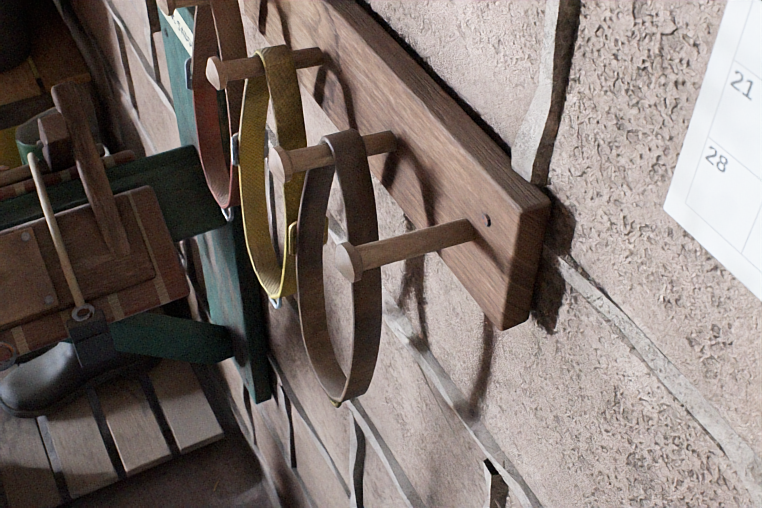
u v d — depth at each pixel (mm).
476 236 480
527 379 536
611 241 412
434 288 617
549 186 443
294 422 1190
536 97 418
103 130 1969
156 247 970
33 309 902
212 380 1719
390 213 644
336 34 561
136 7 1117
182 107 1028
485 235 471
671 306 387
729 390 371
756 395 356
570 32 387
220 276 1161
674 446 421
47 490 1477
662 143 358
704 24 316
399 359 732
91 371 1595
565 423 512
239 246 1032
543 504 574
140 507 1530
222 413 1668
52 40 1803
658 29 338
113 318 945
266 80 620
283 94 580
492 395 589
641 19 344
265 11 669
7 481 1487
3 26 1655
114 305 947
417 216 542
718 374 374
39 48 1782
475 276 498
